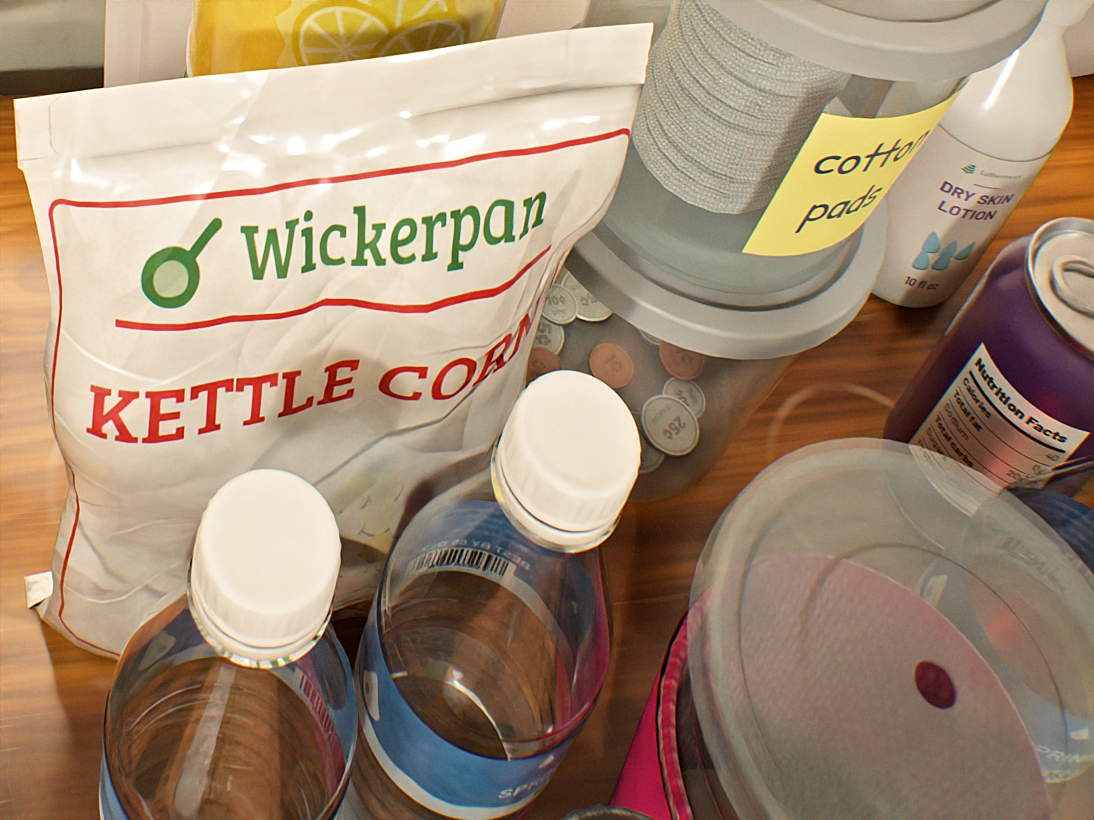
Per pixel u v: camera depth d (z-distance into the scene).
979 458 0.527
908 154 0.436
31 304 0.575
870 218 0.502
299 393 0.400
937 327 0.638
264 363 0.389
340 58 0.419
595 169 0.390
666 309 0.465
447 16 0.416
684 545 0.554
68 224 0.354
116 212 0.352
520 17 0.595
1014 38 0.393
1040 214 0.689
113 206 0.351
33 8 0.692
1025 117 0.564
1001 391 0.509
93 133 0.347
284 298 0.375
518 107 0.378
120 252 0.357
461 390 0.415
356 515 0.442
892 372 0.619
